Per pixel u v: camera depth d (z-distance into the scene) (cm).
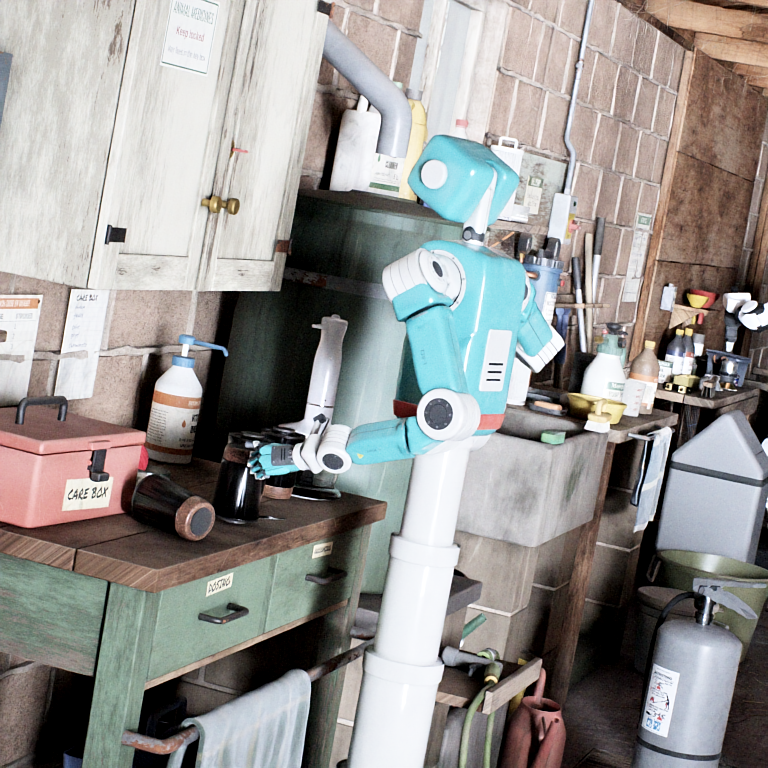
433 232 422.5
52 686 405.4
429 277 323.0
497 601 559.2
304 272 419.2
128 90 326.2
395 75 532.4
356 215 419.4
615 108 784.7
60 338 381.2
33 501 312.4
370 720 341.3
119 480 336.2
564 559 610.6
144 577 302.0
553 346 369.9
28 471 312.1
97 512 331.4
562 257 750.2
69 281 330.4
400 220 419.5
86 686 419.0
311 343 418.5
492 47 621.6
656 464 641.0
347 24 491.3
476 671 437.4
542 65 669.8
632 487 704.2
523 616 572.7
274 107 387.2
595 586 709.4
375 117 481.5
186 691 428.7
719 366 969.9
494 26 621.2
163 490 329.2
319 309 418.3
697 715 468.5
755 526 800.3
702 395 865.0
